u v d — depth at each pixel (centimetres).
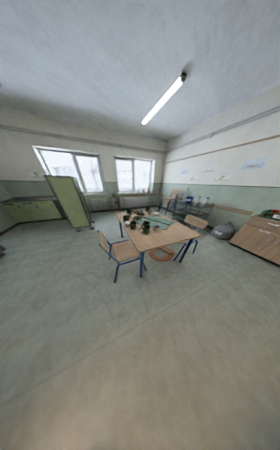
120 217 156.9
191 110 184.6
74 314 88.2
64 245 181.0
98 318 86.0
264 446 45.1
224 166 203.2
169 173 351.1
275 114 137.3
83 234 219.1
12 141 210.3
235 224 210.1
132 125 238.0
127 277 123.2
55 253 160.9
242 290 110.9
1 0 74.7
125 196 384.2
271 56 104.2
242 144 171.7
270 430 48.1
